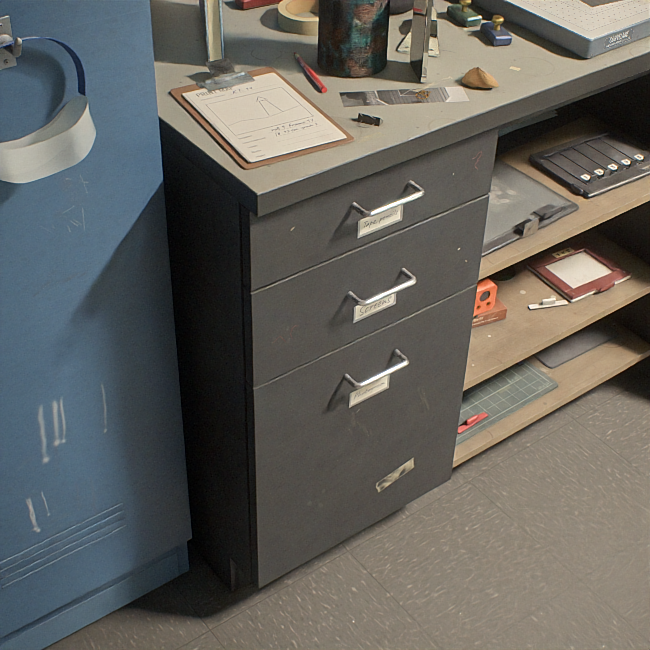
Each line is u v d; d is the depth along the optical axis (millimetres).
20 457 1576
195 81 1593
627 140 2172
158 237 1517
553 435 2330
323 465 1802
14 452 1564
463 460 2124
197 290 1619
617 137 2182
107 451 1680
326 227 1503
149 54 1352
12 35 1228
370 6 1544
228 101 1534
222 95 1548
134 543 1837
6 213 1347
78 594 1818
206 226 1514
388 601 1991
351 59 1591
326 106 1543
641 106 2163
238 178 1392
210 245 1526
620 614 1978
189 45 1686
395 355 1762
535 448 2299
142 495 1785
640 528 2136
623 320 2426
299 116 1506
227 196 1429
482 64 1658
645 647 1924
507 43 1707
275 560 1865
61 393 1560
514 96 1581
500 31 1714
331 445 1786
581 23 1698
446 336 1822
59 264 1438
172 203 1578
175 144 1498
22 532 1660
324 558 2064
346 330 1650
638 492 2209
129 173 1429
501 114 1568
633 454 2291
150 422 1705
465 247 1723
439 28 1754
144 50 1344
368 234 1565
